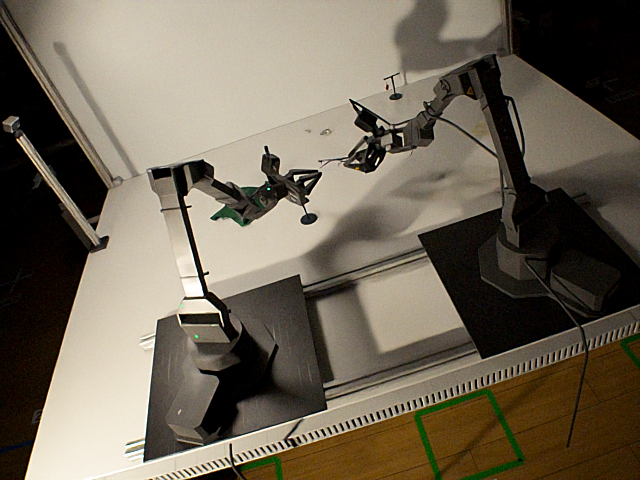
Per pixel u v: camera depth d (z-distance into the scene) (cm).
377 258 121.0
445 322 101.4
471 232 113.8
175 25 159.8
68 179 384.6
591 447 138.4
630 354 156.0
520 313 93.6
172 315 120.1
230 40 166.2
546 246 93.7
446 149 148.0
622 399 146.1
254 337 106.5
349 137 168.9
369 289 114.1
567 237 104.5
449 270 106.9
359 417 92.2
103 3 151.4
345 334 106.2
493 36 181.4
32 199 376.1
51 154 212.7
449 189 133.4
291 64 175.3
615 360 156.2
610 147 128.3
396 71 183.9
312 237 133.9
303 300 112.1
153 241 153.5
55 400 113.8
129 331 125.3
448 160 143.5
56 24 152.4
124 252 153.4
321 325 109.9
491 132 88.2
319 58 175.7
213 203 160.6
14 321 262.3
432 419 159.6
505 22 175.7
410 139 114.0
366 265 115.9
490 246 107.6
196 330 96.7
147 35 160.1
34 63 155.7
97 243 159.1
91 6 151.2
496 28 179.6
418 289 110.0
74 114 171.9
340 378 94.8
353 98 187.8
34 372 227.3
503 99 86.0
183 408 91.7
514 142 88.7
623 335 91.8
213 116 182.3
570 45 299.0
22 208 368.8
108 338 125.4
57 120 473.2
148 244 153.0
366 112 119.9
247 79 175.9
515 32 197.0
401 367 92.8
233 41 166.6
